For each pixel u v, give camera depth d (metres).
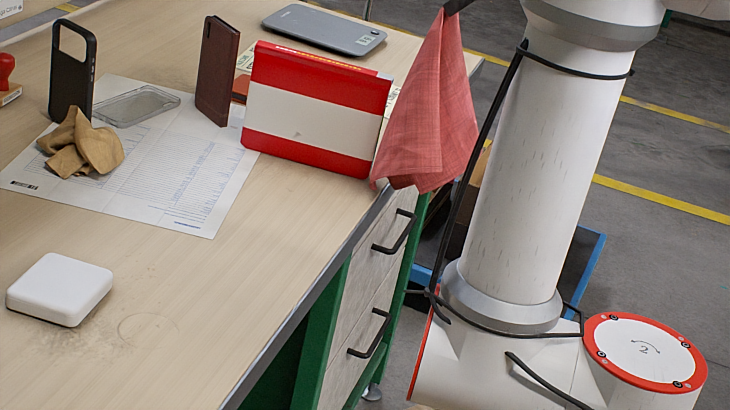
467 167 0.896
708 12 0.796
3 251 1.212
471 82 2.072
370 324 2.174
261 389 1.805
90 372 1.059
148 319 1.153
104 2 1.980
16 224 1.266
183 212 1.365
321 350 1.678
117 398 1.033
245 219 1.383
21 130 1.474
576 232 3.145
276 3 2.180
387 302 2.311
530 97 0.845
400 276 2.357
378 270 2.047
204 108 1.632
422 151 1.410
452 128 1.450
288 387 1.784
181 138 1.550
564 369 0.935
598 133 0.855
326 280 1.338
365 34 2.068
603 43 0.802
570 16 0.794
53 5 1.817
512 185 0.875
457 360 0.940
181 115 1.618
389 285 2.256
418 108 1.410
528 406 0.939
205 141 1.557
